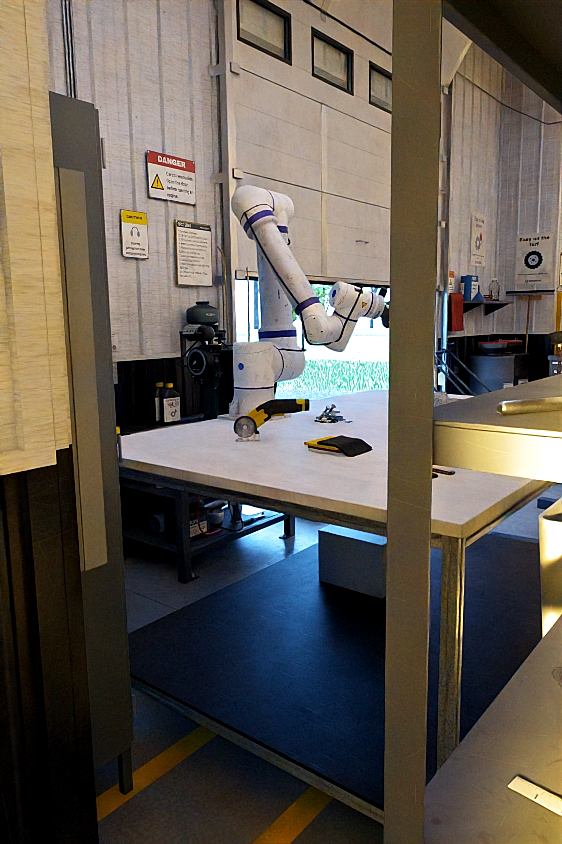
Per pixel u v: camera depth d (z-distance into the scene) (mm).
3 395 917
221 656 2033
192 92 3732
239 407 2441
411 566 465
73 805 1049
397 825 504
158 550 3625
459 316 6677
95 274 1538
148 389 3685
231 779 1808
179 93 3677
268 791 1760
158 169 3580
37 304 924
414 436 450
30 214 904
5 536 935
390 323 450
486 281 7496
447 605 1239
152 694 1888
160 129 3593
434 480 1504
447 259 6392
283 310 2532
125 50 3367
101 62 3264
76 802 1053
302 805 1706
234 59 3896
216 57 3840
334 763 1536
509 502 1381
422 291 432
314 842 1586
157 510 3817
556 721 650
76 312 1033
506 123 7428
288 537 3796
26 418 926
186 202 3761
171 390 3553
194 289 3898
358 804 1448
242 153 4020
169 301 3745
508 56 540
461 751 608
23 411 921
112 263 3420
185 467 1676
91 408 1071
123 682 1714
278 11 4173
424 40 408
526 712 666
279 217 2490
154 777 1820
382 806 1399
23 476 941
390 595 480
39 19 888
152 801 1729
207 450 1891
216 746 1949
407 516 462
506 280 7682
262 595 2478
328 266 4852
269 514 3769
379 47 5278
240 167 4016
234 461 1738
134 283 3544
